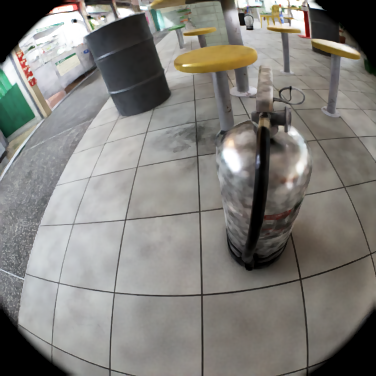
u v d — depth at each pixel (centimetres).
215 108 117.6
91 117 164.3
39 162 140.7
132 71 113.3
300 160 26.3
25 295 60.9
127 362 41.2
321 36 159.1
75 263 69.2
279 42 237.0
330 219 56.8
